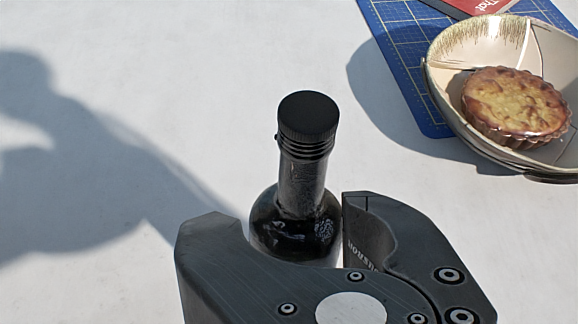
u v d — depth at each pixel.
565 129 0.507
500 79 0.548
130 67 0.587
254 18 0.665
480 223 0.466
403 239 0.153
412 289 0.129
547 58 0.576
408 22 0.673
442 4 0.684
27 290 0.400
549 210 0.480
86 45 0.610
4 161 0.485
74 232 0.437
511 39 0.582
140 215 0.453
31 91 0.552
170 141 0.513
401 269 0.138
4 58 0.586
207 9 0.673
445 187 0.492
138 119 0.532
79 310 0.392
